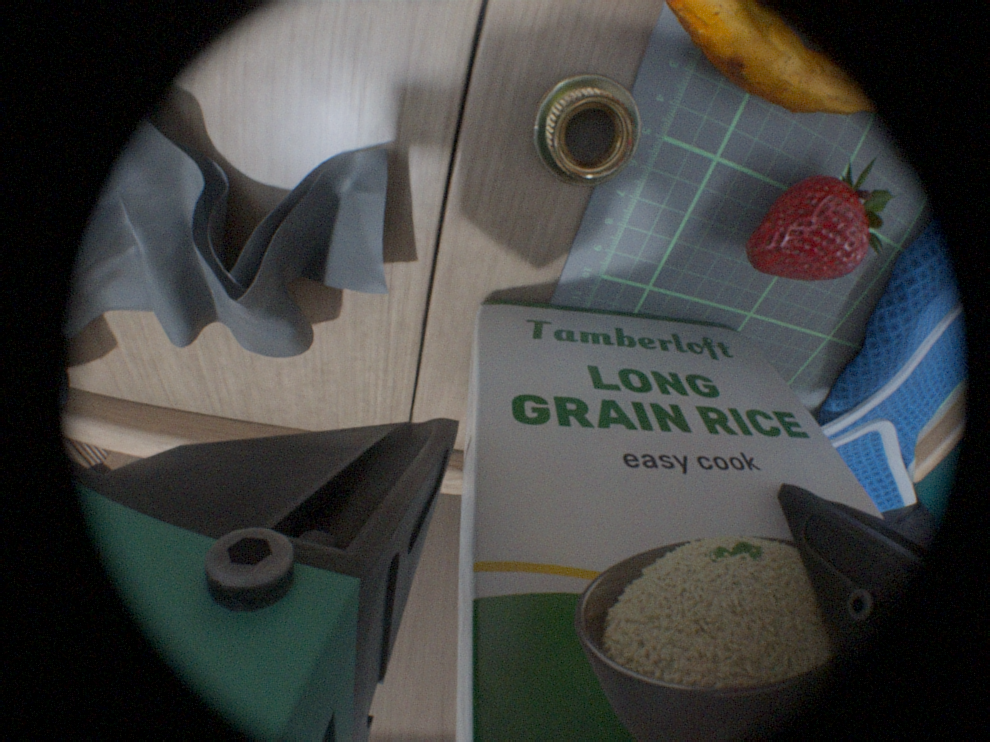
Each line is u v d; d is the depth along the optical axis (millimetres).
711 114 110
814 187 106
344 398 182
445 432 79
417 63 99
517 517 81
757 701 58
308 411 187
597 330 141
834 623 66
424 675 508
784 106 94
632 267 144
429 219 130
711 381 127
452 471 203
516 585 70
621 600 70
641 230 135
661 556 78
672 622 68
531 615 66
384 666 51
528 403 106
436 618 571
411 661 517
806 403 202
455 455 210
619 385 118
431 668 517
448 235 134
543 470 90
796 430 115
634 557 77
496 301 148
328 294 146
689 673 61
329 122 108
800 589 75
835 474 103
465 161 118
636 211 130
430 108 108
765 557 80
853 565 67
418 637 544
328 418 191
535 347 127
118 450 168
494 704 55
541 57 100
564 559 75
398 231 132
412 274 143
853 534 68
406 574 54
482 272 144
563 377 117
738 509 89
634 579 74
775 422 116
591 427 103
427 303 164
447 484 203
